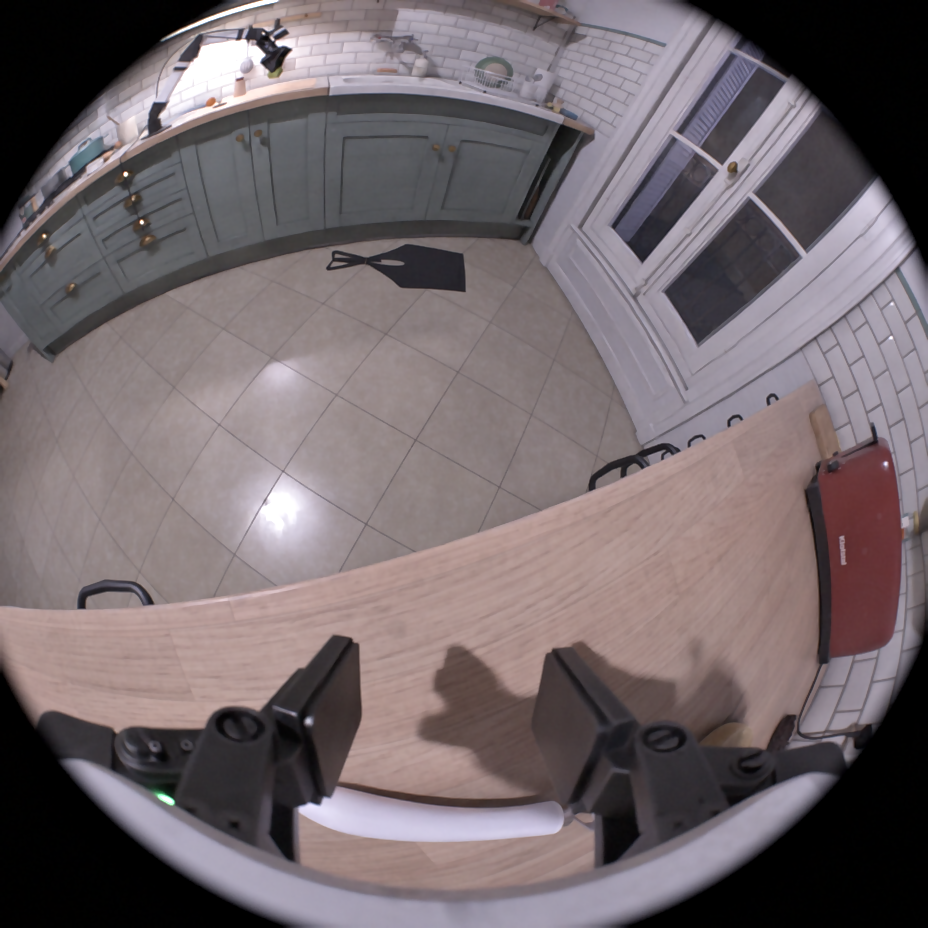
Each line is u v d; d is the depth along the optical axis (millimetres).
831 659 205
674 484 202
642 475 197
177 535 809
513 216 1466
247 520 904
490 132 918
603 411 1381
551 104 887
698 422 1060
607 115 784
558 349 1441
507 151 1040
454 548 155
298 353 1137
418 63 690
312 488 995
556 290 1604
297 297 1222
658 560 179
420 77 763
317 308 1224
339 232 1321
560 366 1405
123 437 832
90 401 802
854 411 392
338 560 941
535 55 701
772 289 600
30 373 620
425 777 107
